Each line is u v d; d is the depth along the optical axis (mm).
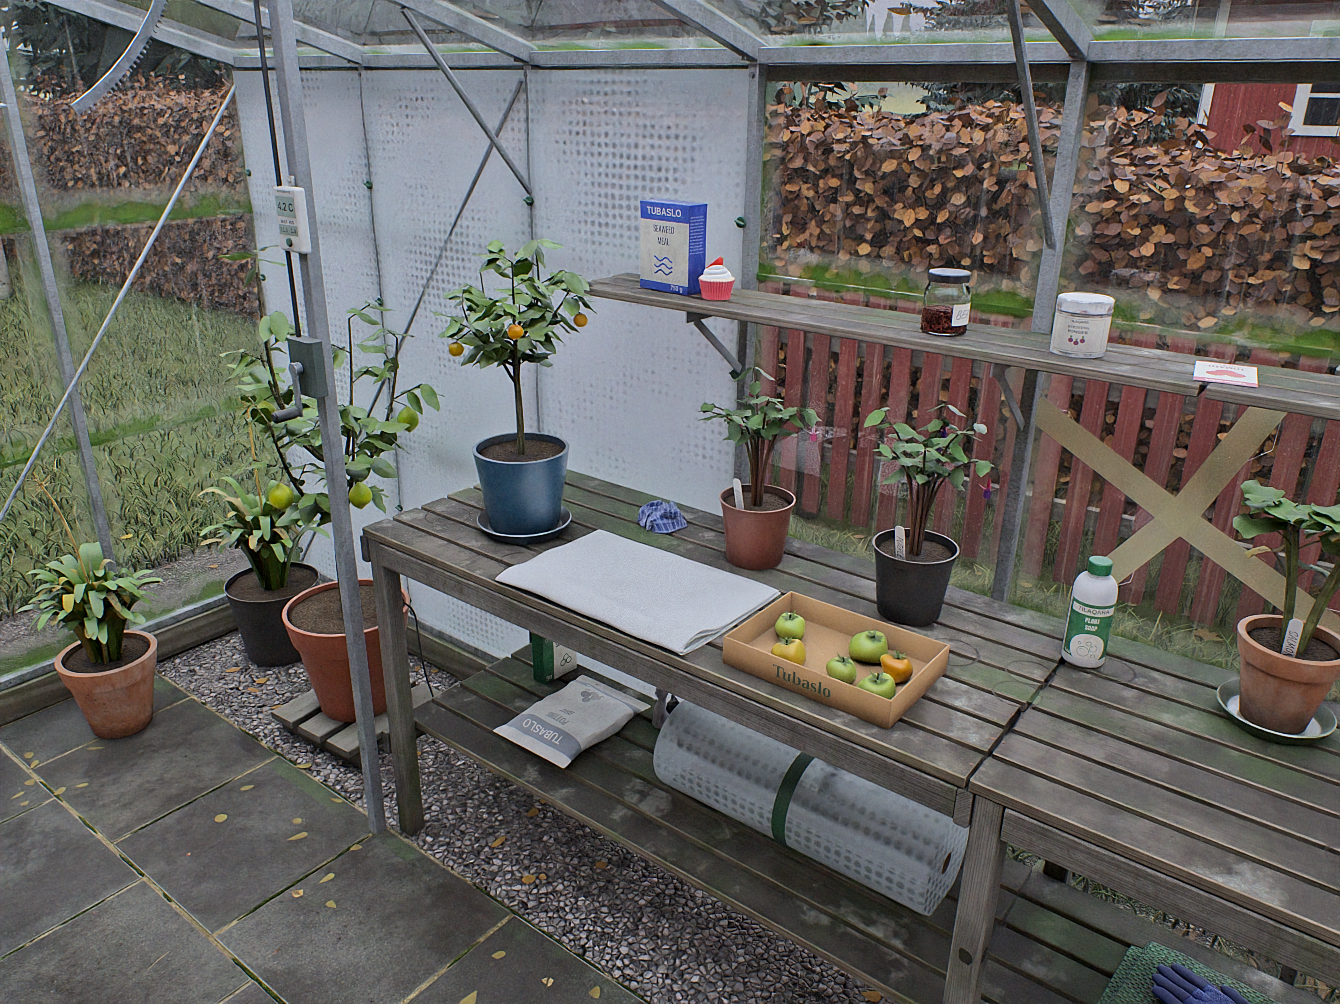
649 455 2338
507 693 2467
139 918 2177
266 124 2883
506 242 2427
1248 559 1632
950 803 1412
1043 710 1547
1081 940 1766
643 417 2317
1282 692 1446
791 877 1900
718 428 2195
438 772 2652
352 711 2713
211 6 2244
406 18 1969
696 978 2044
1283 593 1615
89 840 2399
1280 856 1249
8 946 2102
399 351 2813
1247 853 1256
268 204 3000
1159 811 1326
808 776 2090
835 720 1510
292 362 1984
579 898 2245
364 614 2701
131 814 2486
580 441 2468
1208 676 1636
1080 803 1339
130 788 2578
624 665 1755
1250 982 1686
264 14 2340
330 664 2621
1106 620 1618
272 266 3080
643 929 2165
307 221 1869
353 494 2379
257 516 3067
